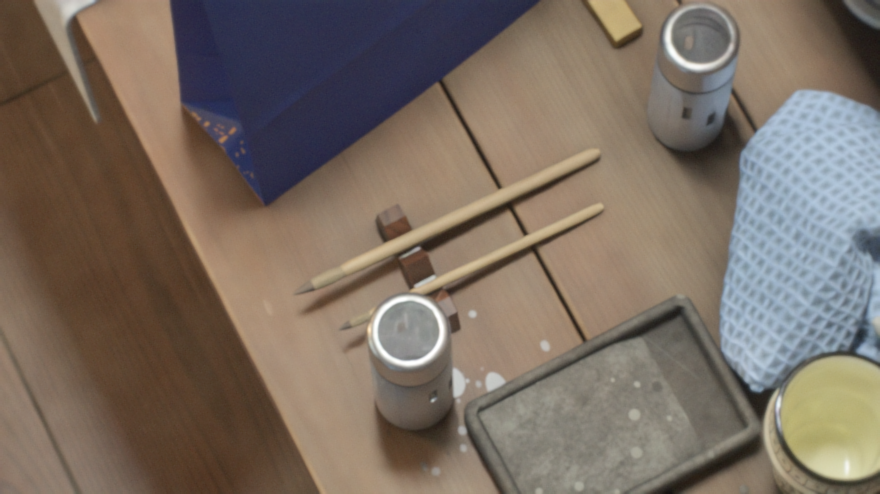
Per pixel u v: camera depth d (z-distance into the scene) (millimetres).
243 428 2382
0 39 2507
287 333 1637
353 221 1660
